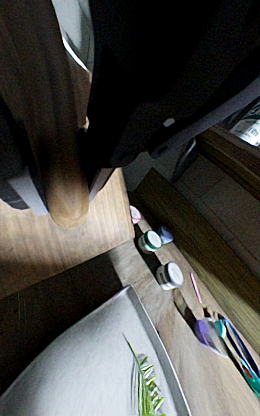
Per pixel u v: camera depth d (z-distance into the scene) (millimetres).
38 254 60
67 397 103
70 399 103
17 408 92
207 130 219
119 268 256
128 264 279
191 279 387
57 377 104
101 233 90
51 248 65
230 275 345
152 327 172
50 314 131
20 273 53
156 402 132
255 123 196
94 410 107
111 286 214
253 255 314
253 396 222
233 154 216
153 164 576
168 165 519
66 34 894
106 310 174
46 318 126
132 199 574
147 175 580
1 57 53
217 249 377
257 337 304
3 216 50
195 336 226
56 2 823
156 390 137
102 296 190
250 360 276
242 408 196
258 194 264
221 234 385
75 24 890
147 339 170
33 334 112
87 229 82
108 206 96
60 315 136
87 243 82
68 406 101
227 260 353
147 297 240
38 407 95
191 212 441
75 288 175
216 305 358
